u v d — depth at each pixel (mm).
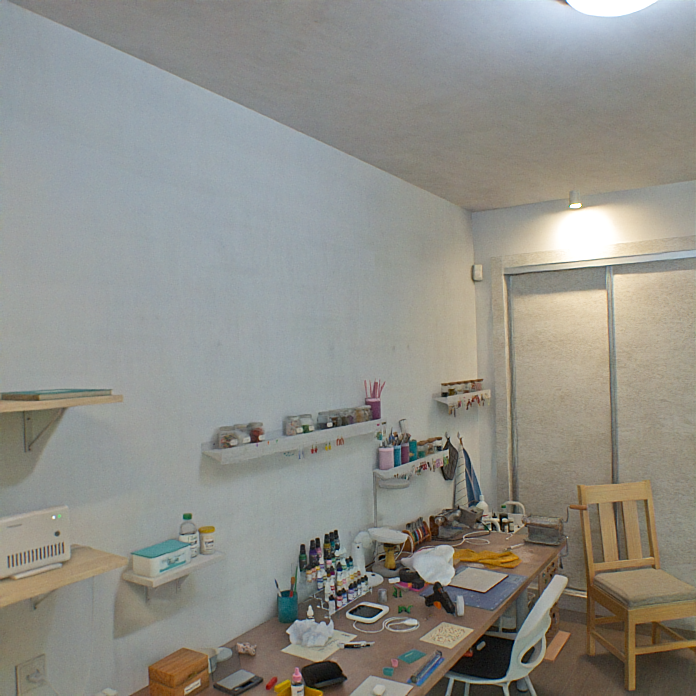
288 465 2591
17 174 1655
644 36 1923
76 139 1808
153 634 1983
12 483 1619
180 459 2107
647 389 3788
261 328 2477
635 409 3825
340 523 2897
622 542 3862
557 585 2479
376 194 3270
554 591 2426
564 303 4099
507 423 4238
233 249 2356
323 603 2444
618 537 3873
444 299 3945
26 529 1502
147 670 1956
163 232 2075
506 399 4241
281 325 2582
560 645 3647
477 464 4326
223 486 2273
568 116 2603
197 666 1887
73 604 1752
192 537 2024
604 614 3896
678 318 3693
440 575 2786
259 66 2090
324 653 2140
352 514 2985
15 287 1644
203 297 2220
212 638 2198
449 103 2448
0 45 1617
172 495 2073
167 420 2066
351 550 2824
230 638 2273
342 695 1864
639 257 3785
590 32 1899
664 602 3174
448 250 4022
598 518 3979
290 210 2655
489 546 3294
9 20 1638
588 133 2813
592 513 3999
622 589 3266
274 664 2069
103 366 1867
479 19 1819
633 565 3573
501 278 4259
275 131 2585
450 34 1906
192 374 2165
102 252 1875
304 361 2706
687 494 3663
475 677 2470
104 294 1877
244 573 2349
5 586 1422
